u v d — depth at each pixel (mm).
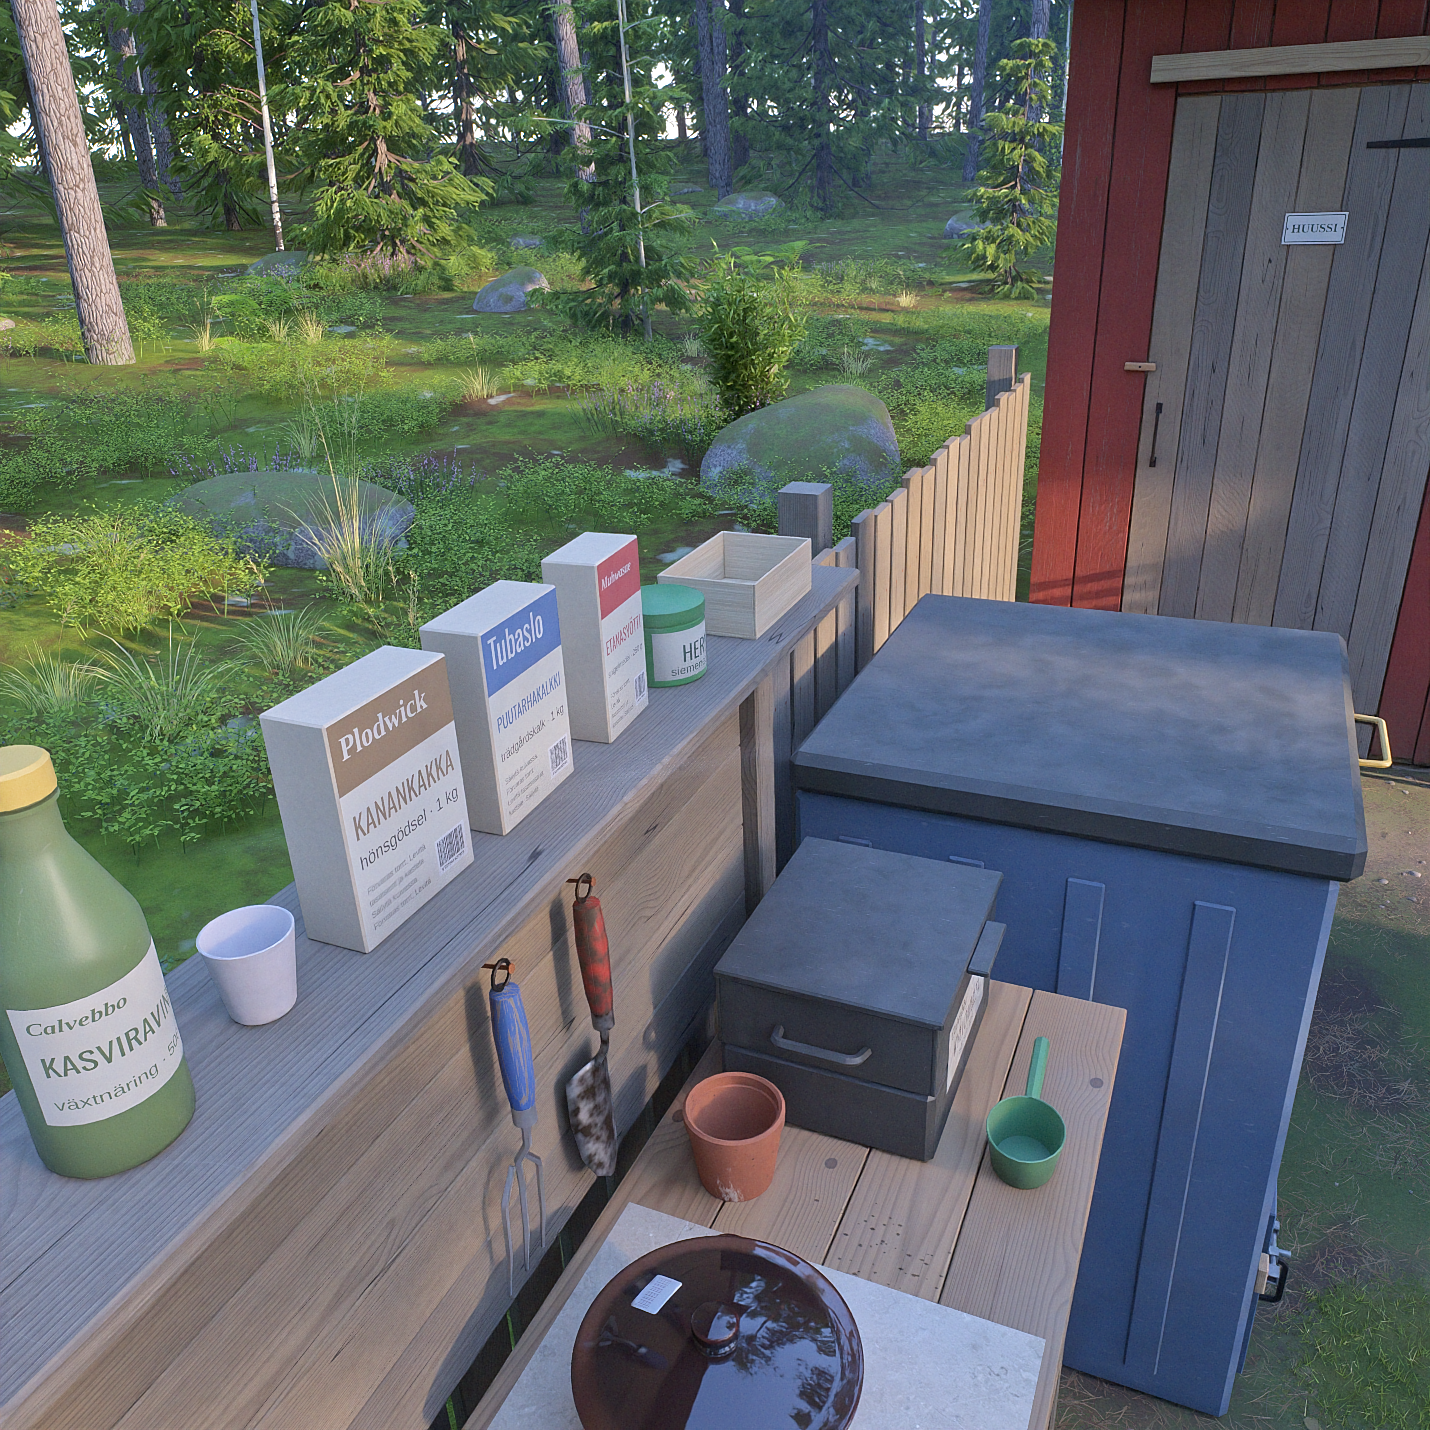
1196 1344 1823
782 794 2012
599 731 1011
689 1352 986
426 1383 1038
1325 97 3167
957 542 3014
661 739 1018
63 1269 541
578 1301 1162
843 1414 953
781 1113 1250
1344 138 3186
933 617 2156
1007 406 3394
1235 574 3742
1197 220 3400
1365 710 3746
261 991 677
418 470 7035
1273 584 3708
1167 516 3756
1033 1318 1126
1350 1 3066
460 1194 1047
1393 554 3538
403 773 759
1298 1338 1994
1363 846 1417
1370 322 3328
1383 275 3272
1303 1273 2108
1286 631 2023
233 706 4024
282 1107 630
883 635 2475
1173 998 1601
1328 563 3620
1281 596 3712
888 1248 1206
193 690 4108
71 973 542
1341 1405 1885
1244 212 3346
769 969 1303
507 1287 1150
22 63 35451
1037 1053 1374
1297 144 3233
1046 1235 1212
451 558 5449
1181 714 1745
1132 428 3693
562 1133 1213
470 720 845
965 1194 1264
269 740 708
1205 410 3589
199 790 3478
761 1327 1006
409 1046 945
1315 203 3270
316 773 702
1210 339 3508
